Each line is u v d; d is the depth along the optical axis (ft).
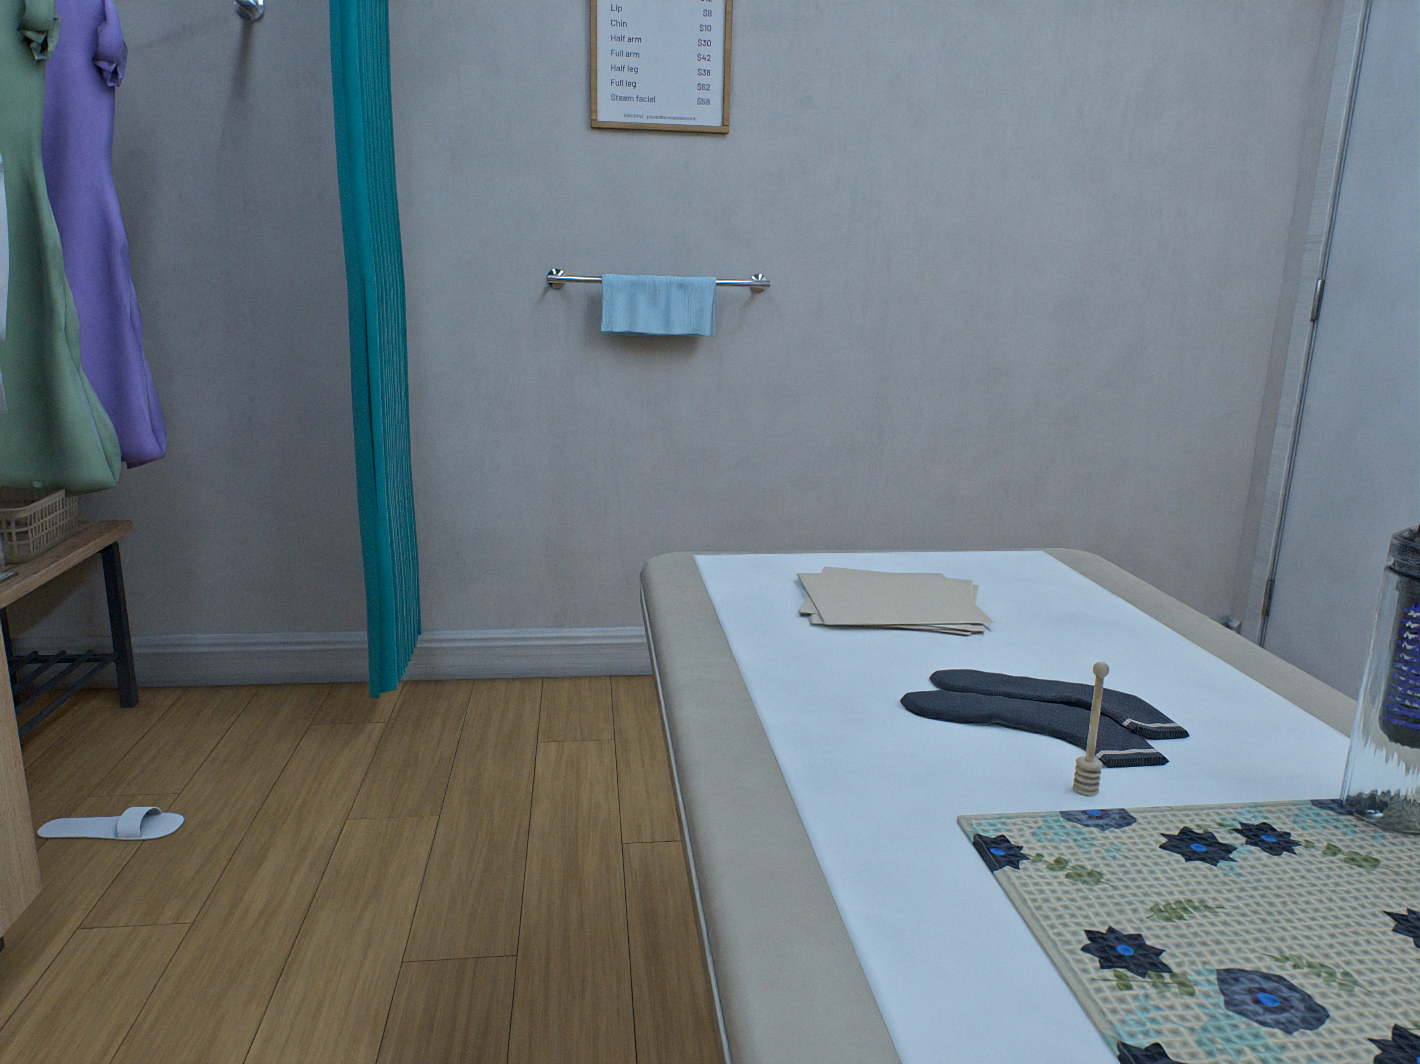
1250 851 2.426
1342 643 8.395
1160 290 8.962
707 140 8.177
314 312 8.127
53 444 6.343
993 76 8.333
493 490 8.662
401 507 7.901
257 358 8.160
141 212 7.792
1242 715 3.208
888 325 8.736
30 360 6.245
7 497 8.183
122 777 7.159
